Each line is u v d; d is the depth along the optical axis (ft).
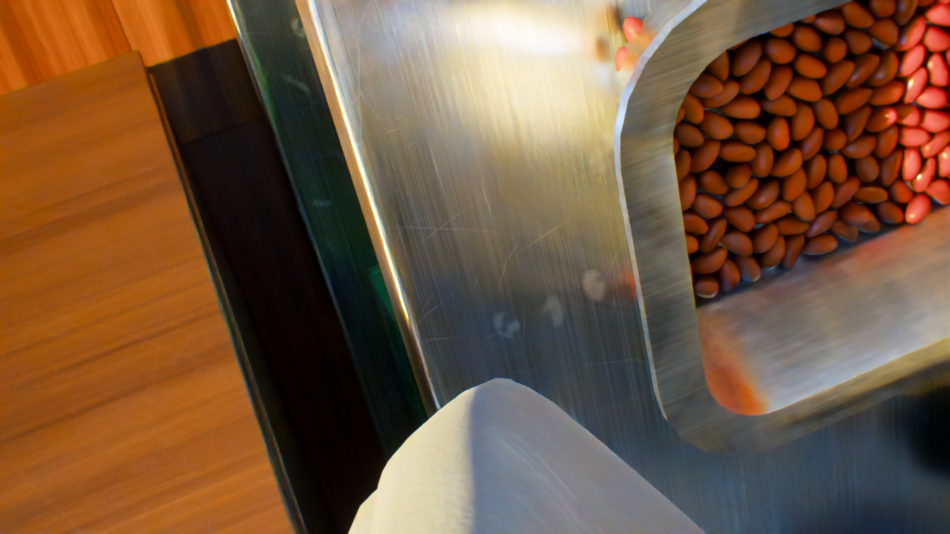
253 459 1.363
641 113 1.119
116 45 2.843
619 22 1.312
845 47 1.381
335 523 3.770
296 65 2.429
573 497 0.201
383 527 0.193
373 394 2.879
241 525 1.280
